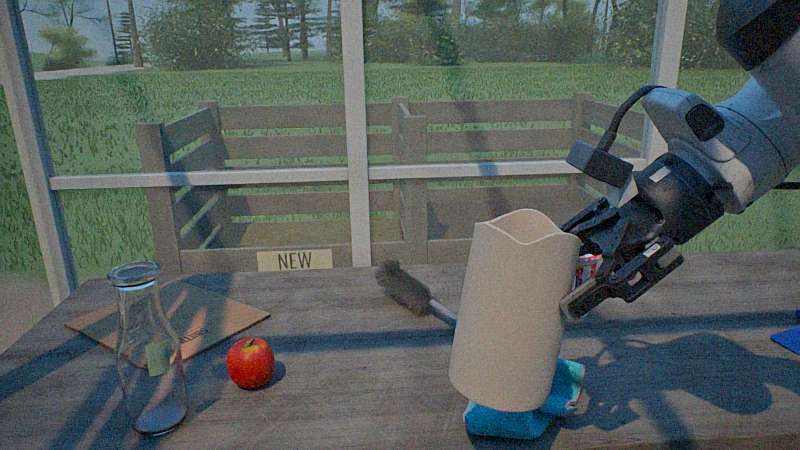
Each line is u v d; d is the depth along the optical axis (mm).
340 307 995
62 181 1105
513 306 481
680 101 452
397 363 818
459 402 727
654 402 721
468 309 512
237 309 982
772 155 457
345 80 1078
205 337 889
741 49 402
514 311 482
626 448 650
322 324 936
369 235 1180
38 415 715
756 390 742
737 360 811
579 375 712
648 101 495
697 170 478
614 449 649
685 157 489
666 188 479
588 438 657
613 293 469
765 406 709
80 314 985
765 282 1068
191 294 1043
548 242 465
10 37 1011
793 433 664
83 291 1079
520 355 492
